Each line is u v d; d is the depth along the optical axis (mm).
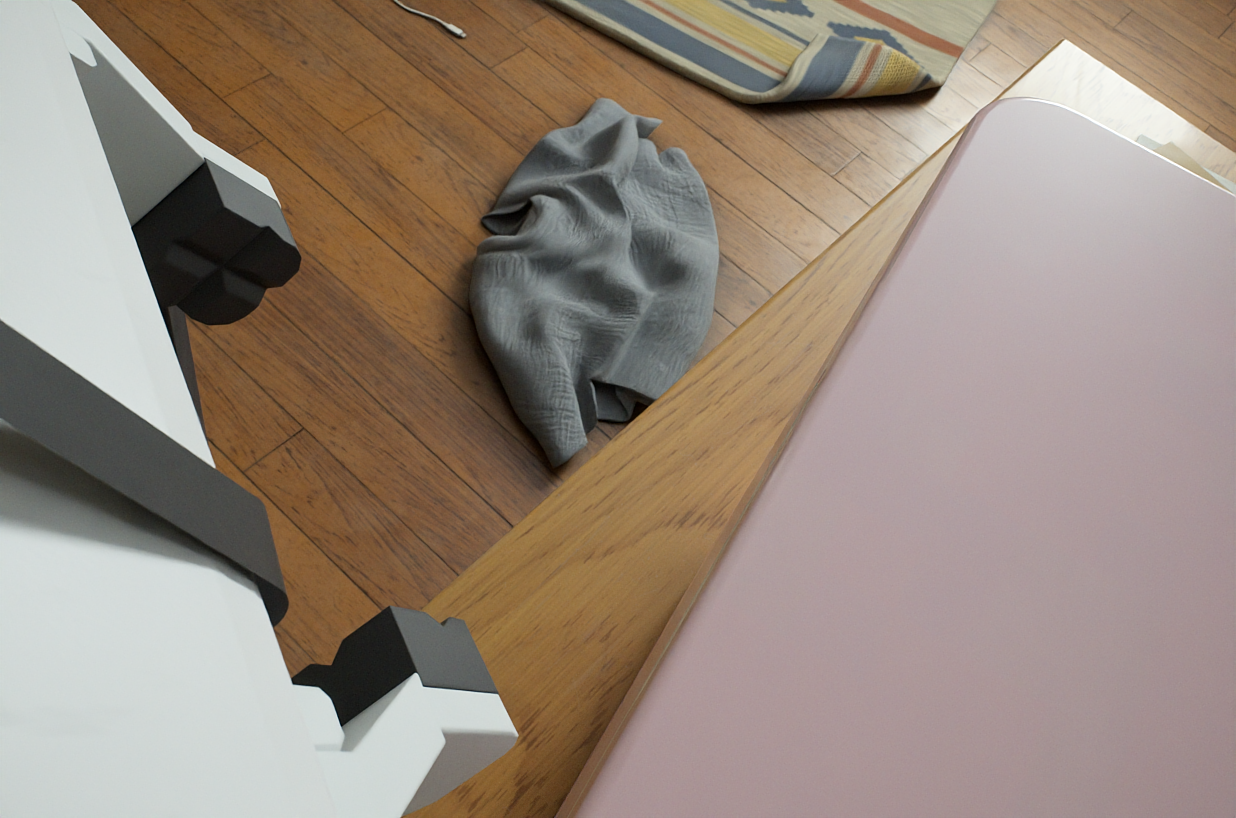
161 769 65
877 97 1802
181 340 718
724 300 1506
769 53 1796
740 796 158
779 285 1540
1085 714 176
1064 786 168
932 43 1891
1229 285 237
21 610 64
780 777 160
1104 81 680
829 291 541
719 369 502
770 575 178
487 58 1668
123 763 63
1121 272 232
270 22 1618
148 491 76
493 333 1352
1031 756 170
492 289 1381
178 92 1512
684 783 157
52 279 86
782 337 520
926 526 189
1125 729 176
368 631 118
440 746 109
